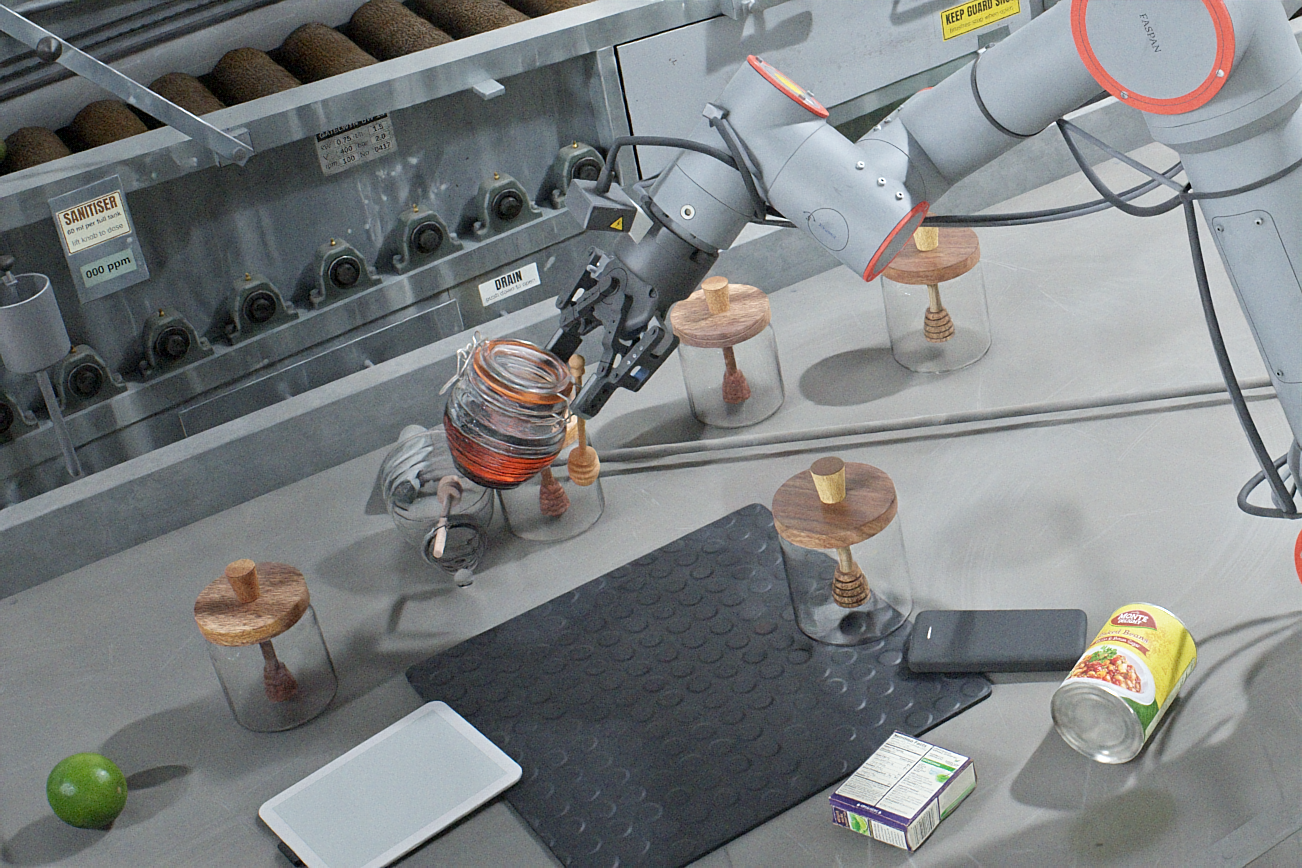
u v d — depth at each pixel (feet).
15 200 8.270
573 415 6.248
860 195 5.592
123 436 8.886
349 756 5.424
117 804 5.190
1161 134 4.854
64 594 6.158
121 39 11.001
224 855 5.138
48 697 5.718
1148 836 5.088
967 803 5.226
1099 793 5.232
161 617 6.041
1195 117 4.773
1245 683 5.566
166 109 8.489
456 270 9.741
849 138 11.224
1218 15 4.619
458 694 5.663
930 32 11.111
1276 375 5.067
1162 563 6.047
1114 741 5.291
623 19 9.932
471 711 5.597
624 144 5.505
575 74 10.057
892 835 5.060
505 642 5.858
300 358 9.355
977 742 5.425
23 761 5.472
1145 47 4.730
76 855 5.139
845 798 5.122
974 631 5.727
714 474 6.576
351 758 5.417
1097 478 6.437
